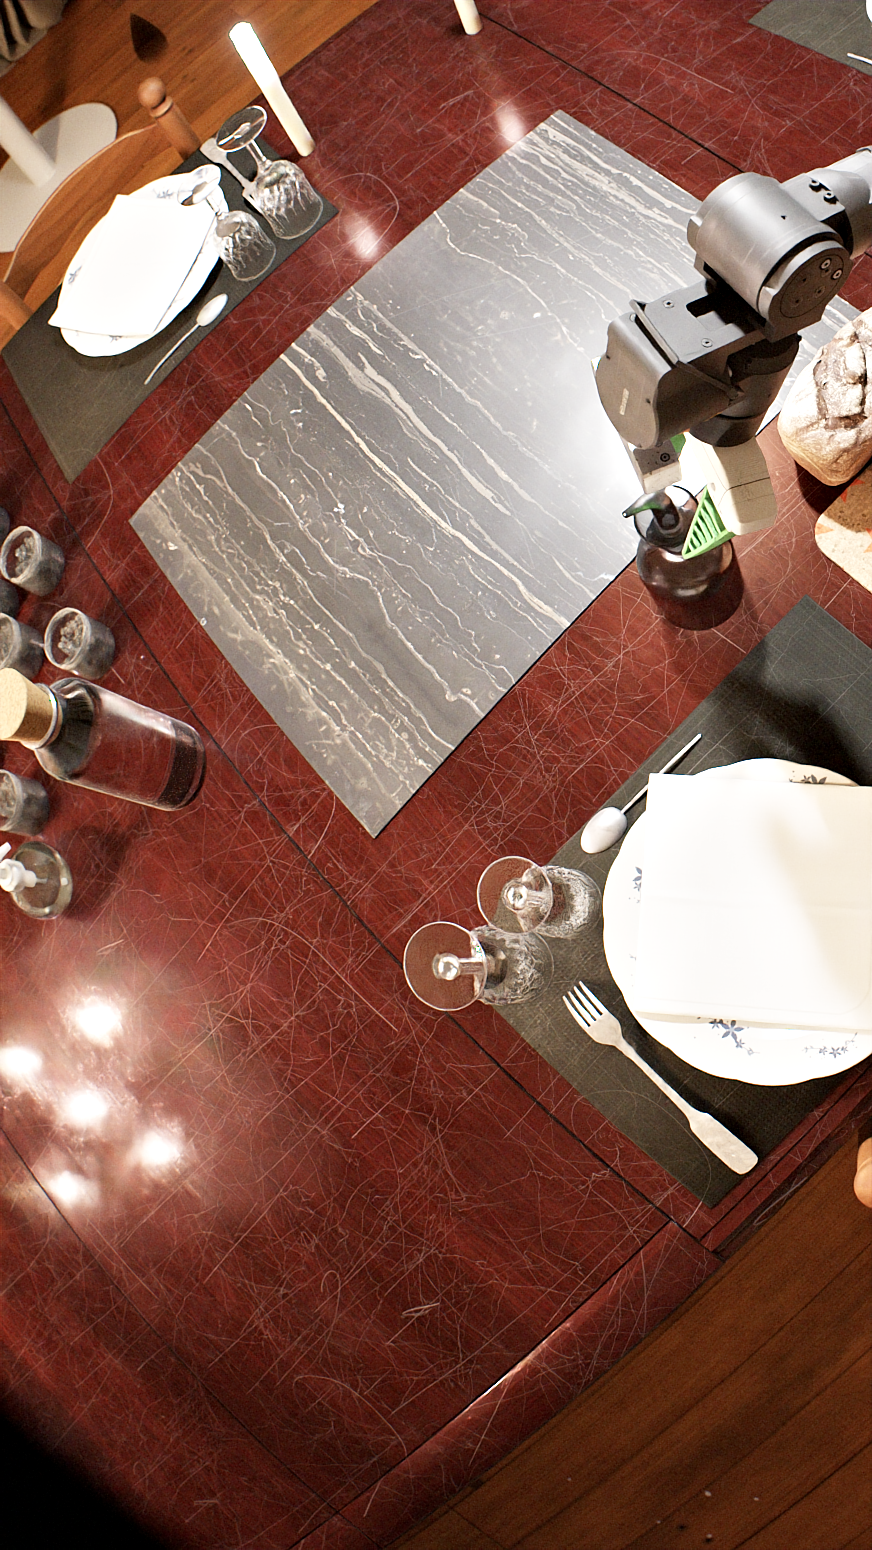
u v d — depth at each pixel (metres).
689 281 1.059
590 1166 0.790
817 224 0.543
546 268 1.066
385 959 0.843
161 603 0.946
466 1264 0.752
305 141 1.113
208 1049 0.804
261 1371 0.691
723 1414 1.307
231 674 0.924
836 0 1.201
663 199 1.094
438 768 0.900
